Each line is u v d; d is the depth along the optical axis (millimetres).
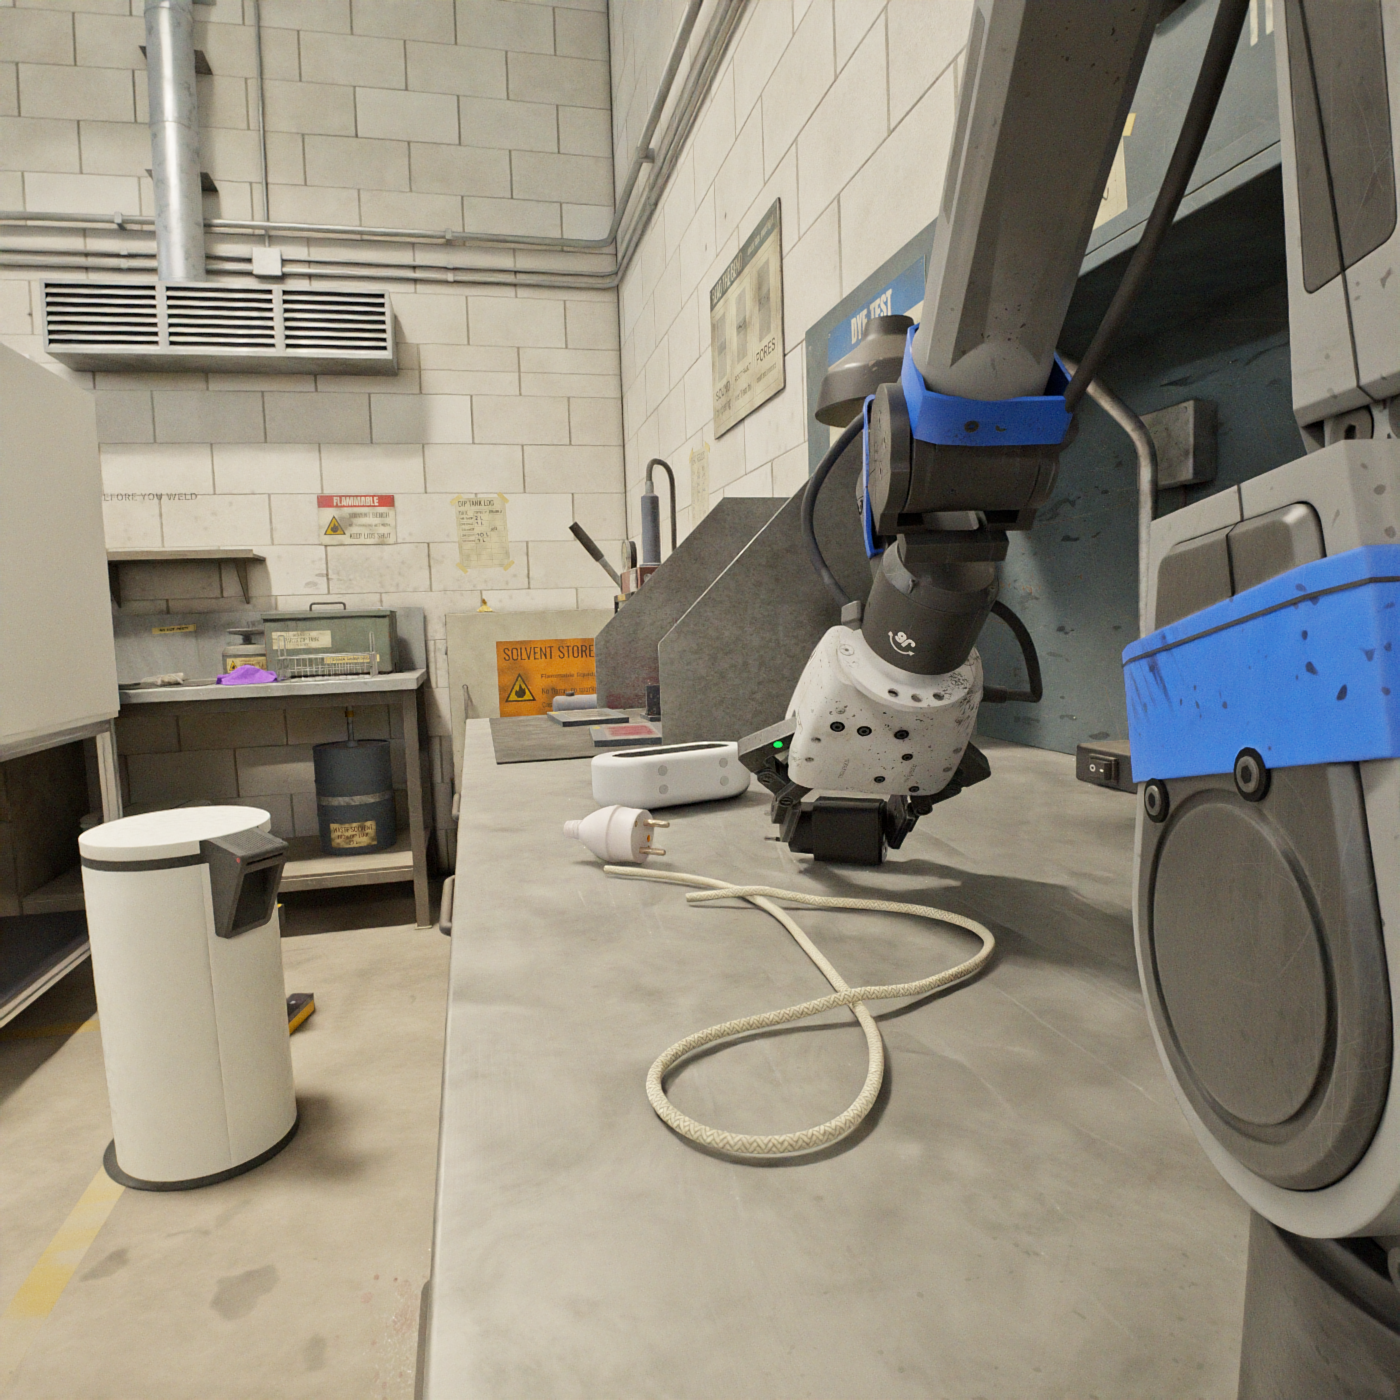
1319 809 89
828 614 1130
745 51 2022
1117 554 916
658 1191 260
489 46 3567
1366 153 102
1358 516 85
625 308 3653
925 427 350
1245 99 725
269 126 3394
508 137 3617
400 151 3519
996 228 287
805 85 1695
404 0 3472
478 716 3298
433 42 3514
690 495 2758
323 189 3462
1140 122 841
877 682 462
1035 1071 321
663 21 2763
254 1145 1748
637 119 3225
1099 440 931
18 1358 1264
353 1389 1215
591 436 3805
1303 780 92
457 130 3565
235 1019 1713
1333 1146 87
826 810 591
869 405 468
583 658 3376
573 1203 256
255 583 3525
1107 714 945
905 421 361
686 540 1683
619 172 3624
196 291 3181
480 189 3608
